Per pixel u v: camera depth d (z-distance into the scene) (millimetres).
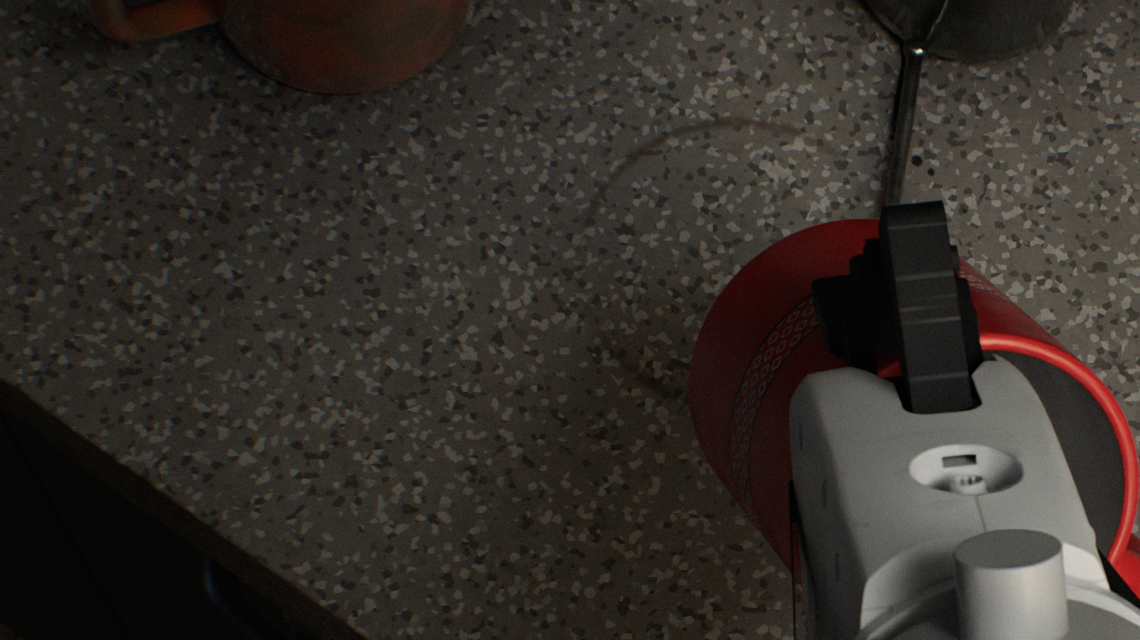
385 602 909
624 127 962
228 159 951
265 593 943
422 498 920
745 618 913
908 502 620
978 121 969
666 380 936
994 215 959
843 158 963
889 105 969
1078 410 781
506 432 928
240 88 959
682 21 975
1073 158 967
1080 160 967
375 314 938
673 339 940
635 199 954
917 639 592
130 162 949
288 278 940
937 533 610
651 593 914
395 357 934
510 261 946
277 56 938
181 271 939
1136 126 972
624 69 968
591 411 931
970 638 580
